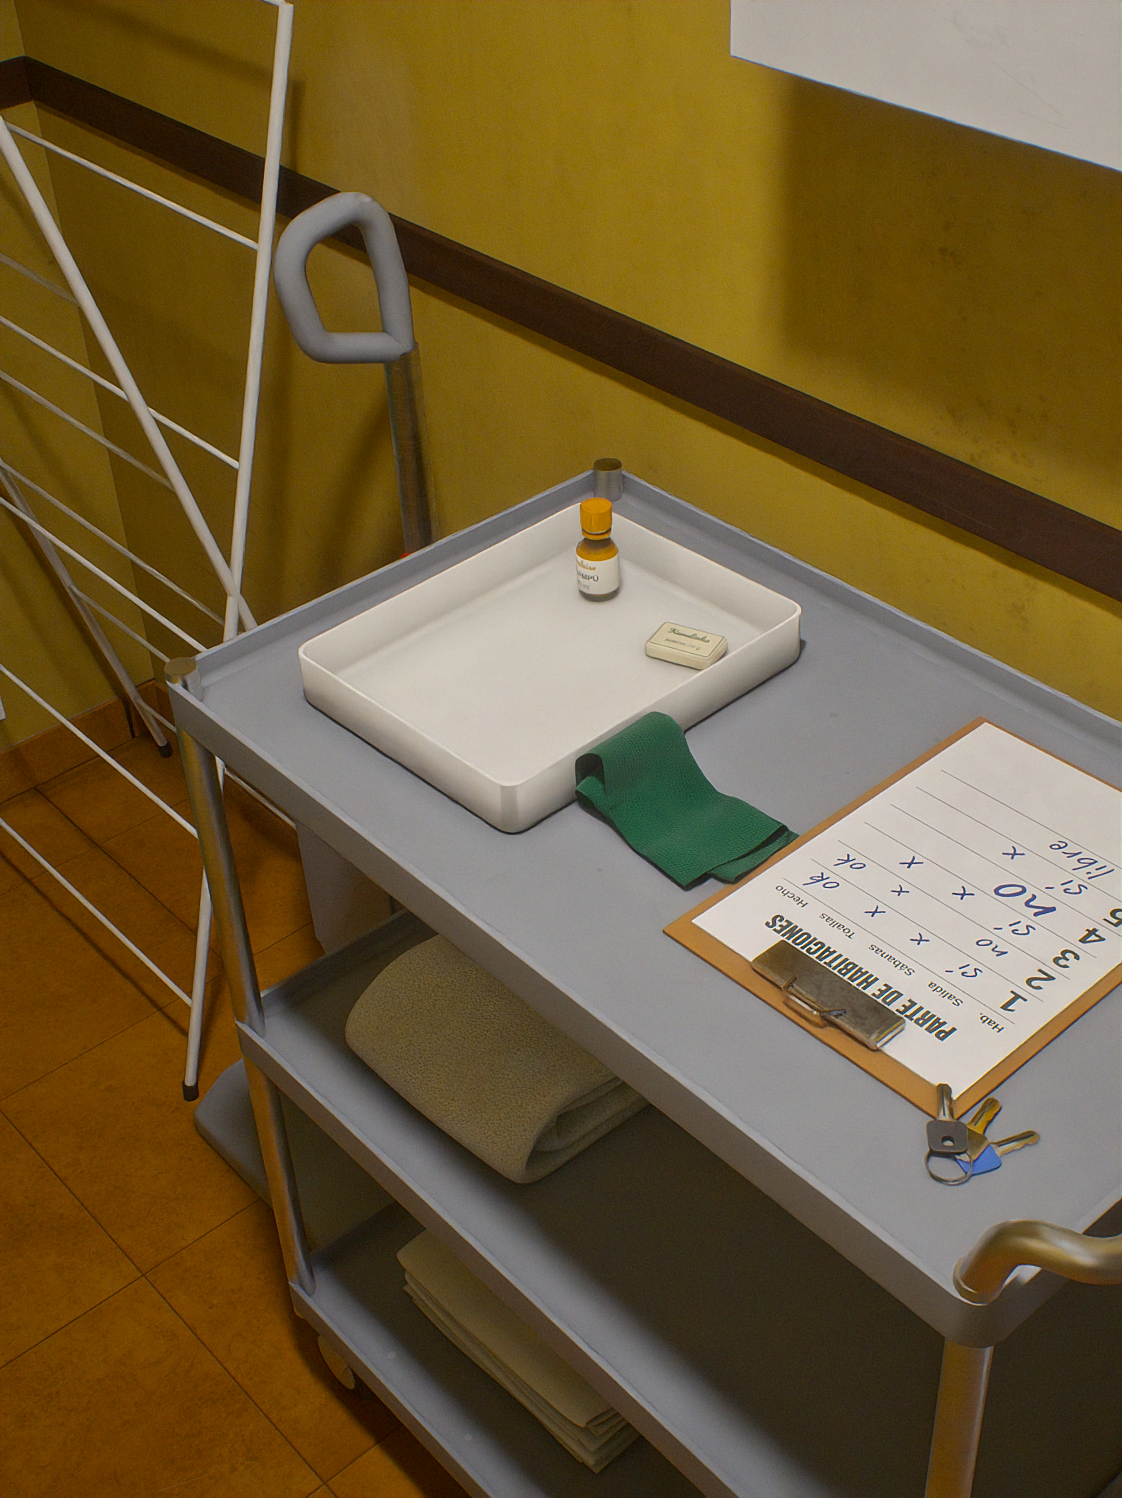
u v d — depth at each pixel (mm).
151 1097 2290
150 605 2733
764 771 1346
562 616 1508
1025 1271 976
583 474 1648
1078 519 1348
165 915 2547
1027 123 1061
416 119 1755
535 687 1434
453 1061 1551
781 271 1480
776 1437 1329
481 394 1868
